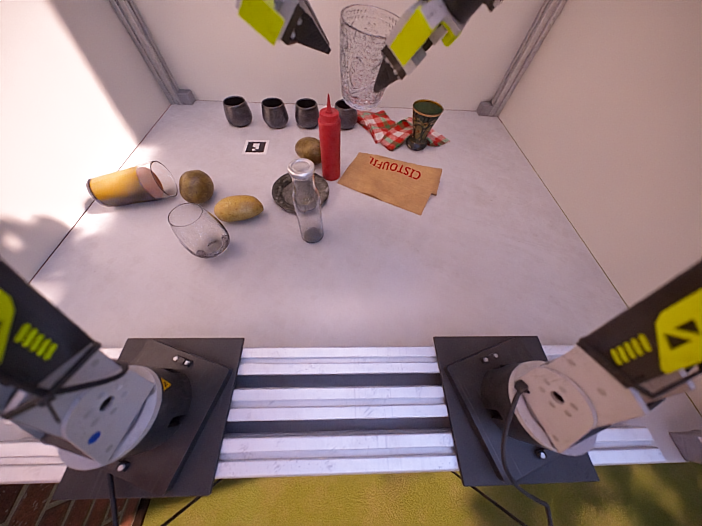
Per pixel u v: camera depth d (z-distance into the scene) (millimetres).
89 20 536
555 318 444
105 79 575
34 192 443
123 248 485
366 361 358
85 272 452
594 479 285
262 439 297
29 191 436
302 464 286
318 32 252
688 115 384
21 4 420
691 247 379
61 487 262
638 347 150
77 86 514
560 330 431
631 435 316
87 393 180
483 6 626
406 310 439
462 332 422
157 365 319
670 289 131
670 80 405
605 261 503
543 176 659
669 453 339
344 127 743
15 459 281
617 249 482
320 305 437
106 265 462
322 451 299
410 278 476
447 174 661
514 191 634
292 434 320
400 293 458
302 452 297
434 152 715
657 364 143
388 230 542
